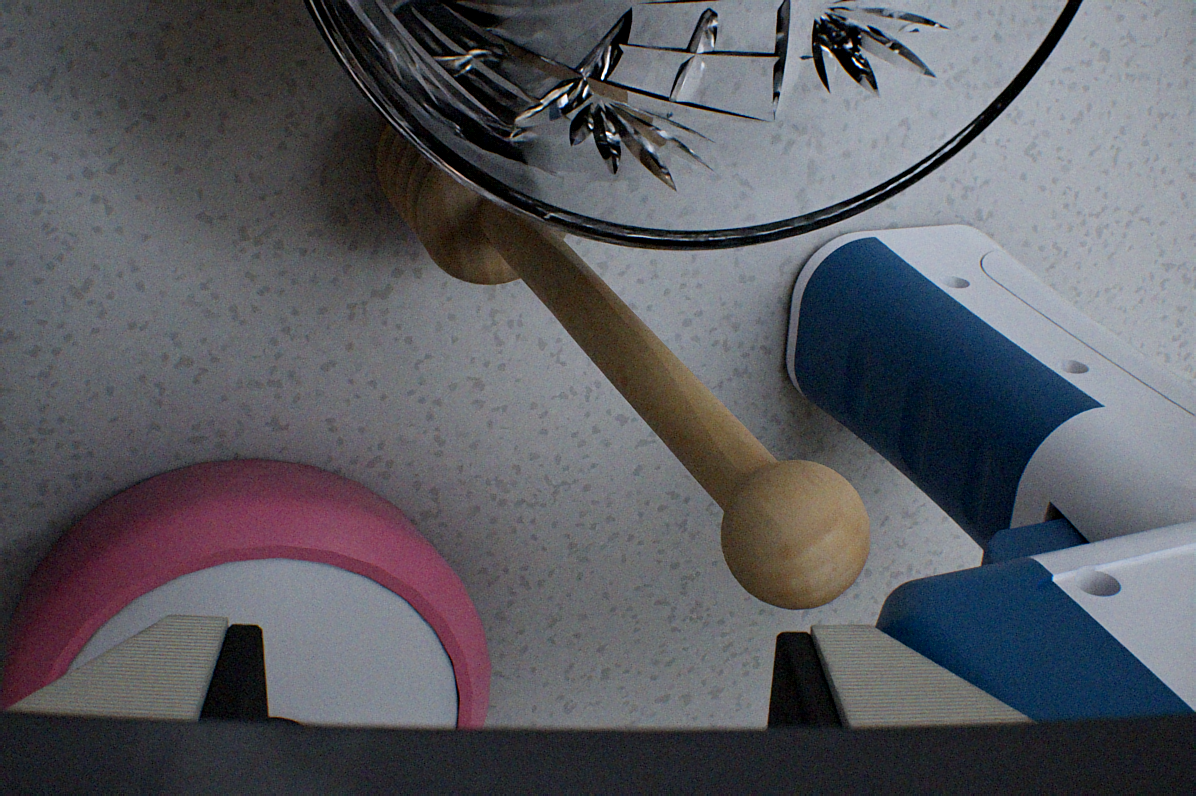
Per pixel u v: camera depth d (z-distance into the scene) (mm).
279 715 210
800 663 83
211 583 203
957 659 128
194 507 203
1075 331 213
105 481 214
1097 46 245
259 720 83
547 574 250
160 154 197
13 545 212
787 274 241
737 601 267
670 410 141
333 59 200
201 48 193
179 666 79
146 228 200
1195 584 141
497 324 227
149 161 196
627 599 258
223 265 207
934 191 245
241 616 204
